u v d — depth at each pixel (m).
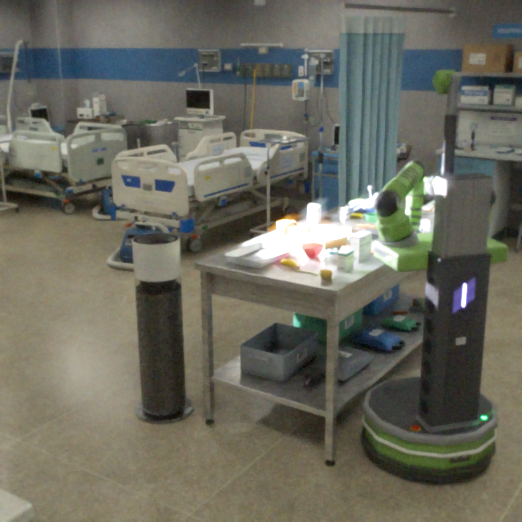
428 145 7.720
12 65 9.980
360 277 3.412
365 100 5.869
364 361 3.878
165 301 3.756
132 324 5.258
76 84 10.347
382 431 3.392
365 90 5.849
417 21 7.481
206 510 3.185
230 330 5.139
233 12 8.667
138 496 3.285
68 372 4.508
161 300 3.747
